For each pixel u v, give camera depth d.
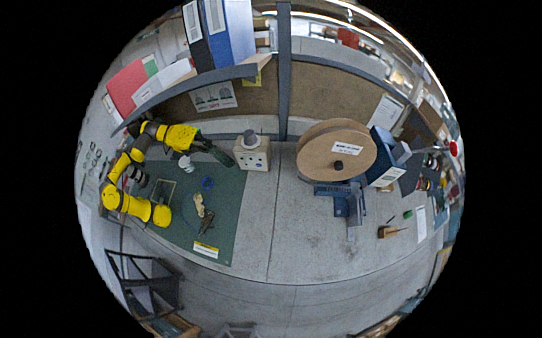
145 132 0.254
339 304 0.740
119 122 0.281
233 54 0.164
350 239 0.412
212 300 0.847
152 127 0.273
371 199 0.488
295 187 0.545
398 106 0.319
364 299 0.671
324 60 0.294
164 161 0.670
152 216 0.293
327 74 0.357
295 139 0.671
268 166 0.555
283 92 0.467
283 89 0.453
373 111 0.434
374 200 0.483
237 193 0.541
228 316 0.735
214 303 0.826
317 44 0.302
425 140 0.348
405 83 1.238
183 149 0.341
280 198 0.525
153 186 0.580
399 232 0.372
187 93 0.475
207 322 0.615
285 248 0.428
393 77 2.463
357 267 0.348
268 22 2.086
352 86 0.366
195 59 0.155
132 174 0.318
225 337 0.477
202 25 0.070
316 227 0.458
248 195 0.538
